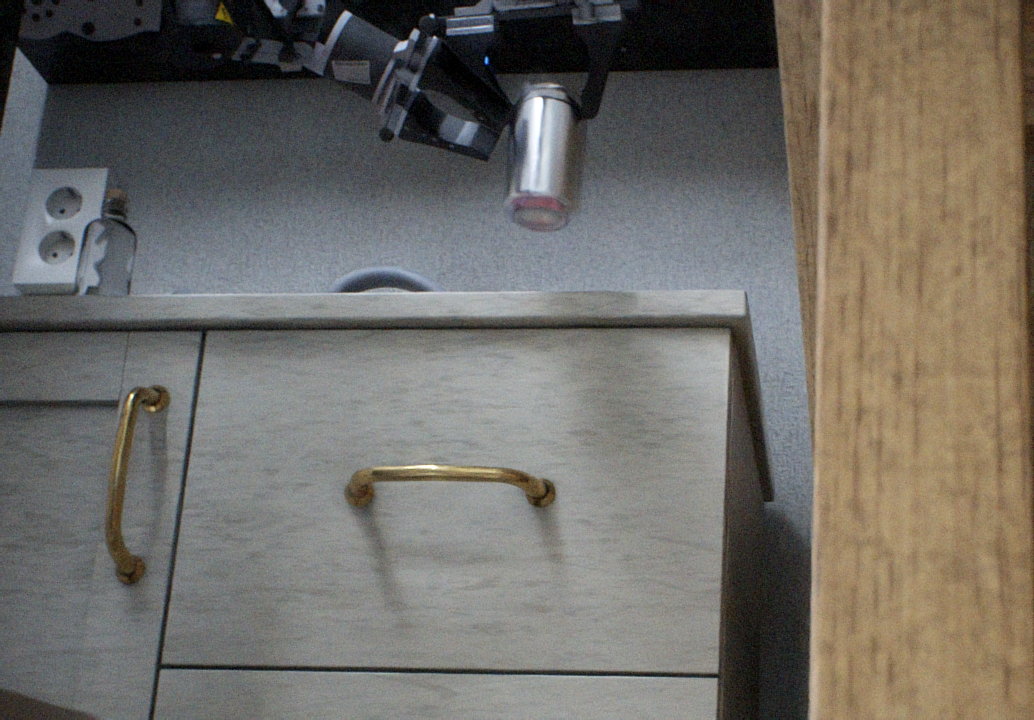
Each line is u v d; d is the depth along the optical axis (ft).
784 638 5.013
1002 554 1.115
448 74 4.559
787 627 5.023
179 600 3.813
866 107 1.227
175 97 5.816
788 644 5.006
